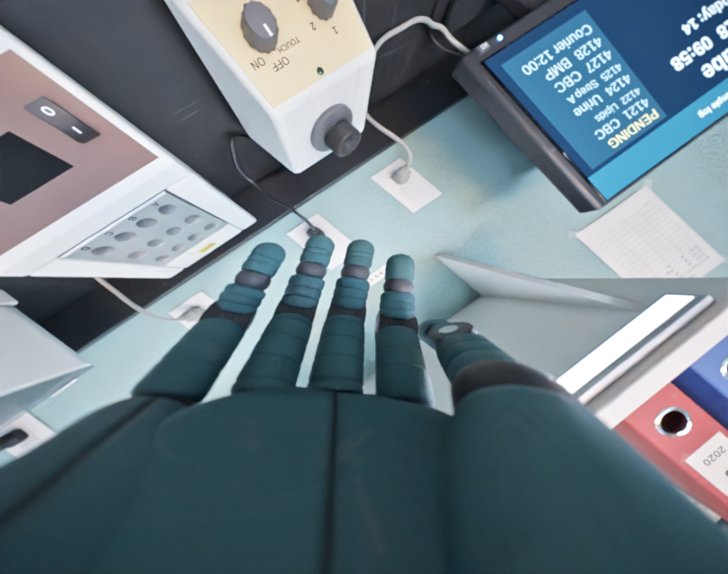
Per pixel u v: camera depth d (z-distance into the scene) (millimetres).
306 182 396
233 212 293
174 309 391
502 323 311
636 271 451
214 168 306
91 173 159
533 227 440
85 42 146
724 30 278
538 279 276
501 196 437
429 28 316
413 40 322
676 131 281
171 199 210
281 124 193
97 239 198
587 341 209
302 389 55
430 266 426
